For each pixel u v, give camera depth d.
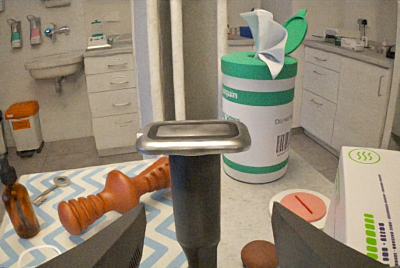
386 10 2.028
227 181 0.485
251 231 0.372
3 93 2.499
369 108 1.877
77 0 2.419
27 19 2.337
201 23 0.727
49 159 2.460
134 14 0.968
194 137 0.182
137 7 0.833
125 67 2.228
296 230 0.093
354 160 0.272
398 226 0.177
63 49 2.542
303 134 2.847
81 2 2.436
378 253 0.158
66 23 2.465
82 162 2.416
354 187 0.231
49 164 2.377
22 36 2.377
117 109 2.327
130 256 0.100
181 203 0.201
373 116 1.847
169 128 0.197
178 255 0.335
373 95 1.821
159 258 0.330
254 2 2.886
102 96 2.256
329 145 2.477
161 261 0.326
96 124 2.321
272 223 0.120
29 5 2.295
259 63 0.403
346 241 0.176
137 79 1.104
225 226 0.384
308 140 2.719
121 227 0.098
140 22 0.780
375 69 1.765
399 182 0.227
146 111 0.881
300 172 0.501
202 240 0.211
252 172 0.465
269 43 0.400
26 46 2.423
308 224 0.097
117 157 2.498
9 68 2.439
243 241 0.356
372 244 0.167
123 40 2.626
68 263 0.073
